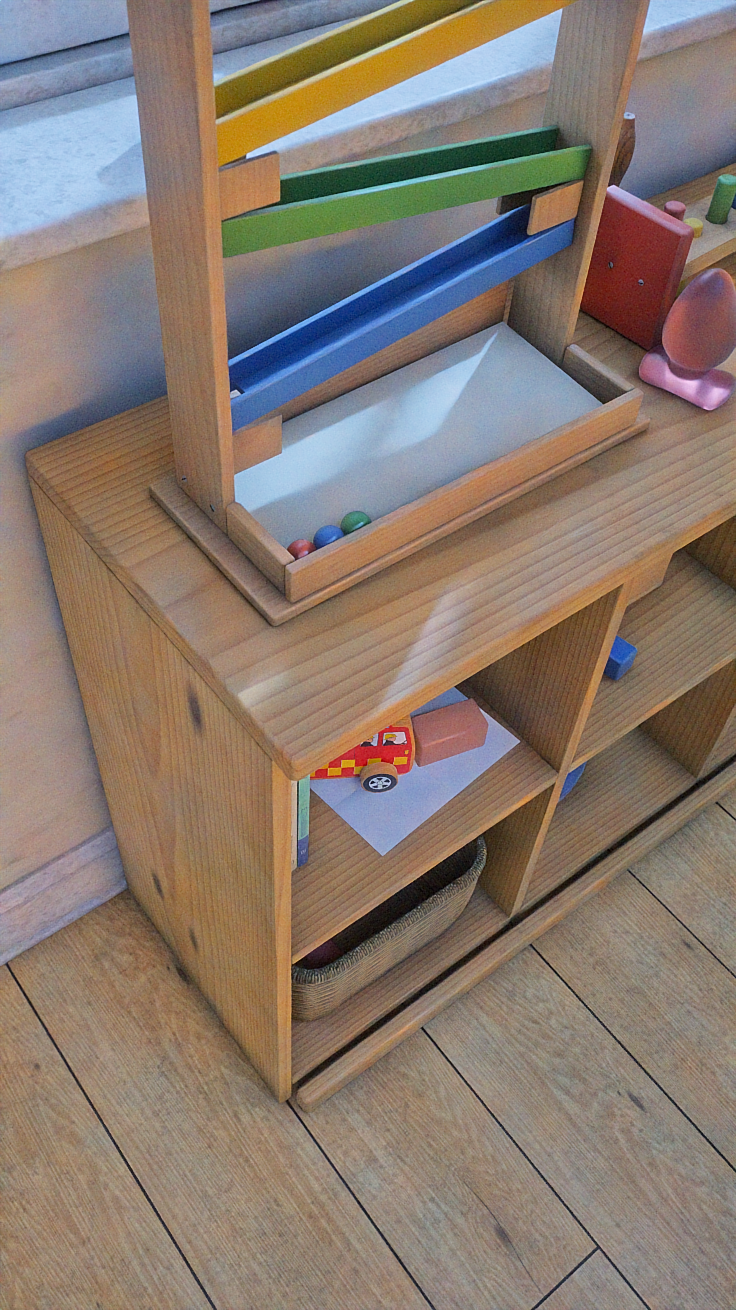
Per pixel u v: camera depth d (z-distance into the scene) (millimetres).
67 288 873
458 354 975
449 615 823
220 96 657
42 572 1058
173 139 632
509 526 885
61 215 768
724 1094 1378
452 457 901
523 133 839
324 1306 1212
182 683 849
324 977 1211
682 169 1281
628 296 1024
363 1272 1235
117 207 786
